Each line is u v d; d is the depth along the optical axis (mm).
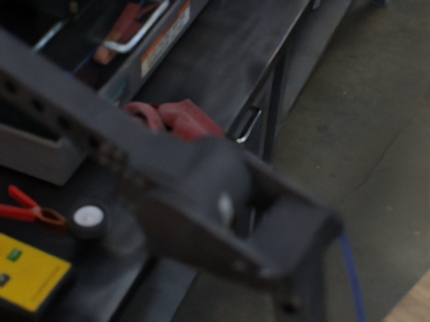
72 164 1292
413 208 2549
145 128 664
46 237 1233
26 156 1270
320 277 648
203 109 1454
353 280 670
